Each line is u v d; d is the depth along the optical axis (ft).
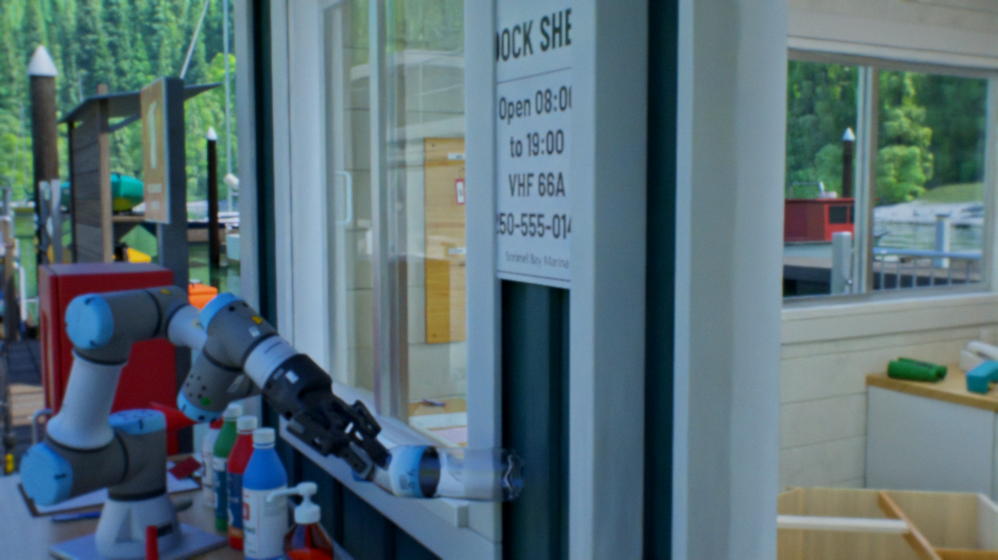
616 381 3.004
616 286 2.979
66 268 7.082
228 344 3.921
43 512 5.610
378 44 5.122
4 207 38.635
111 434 4.629
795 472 9.866
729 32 2.849
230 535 5.046
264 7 6.929
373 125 5.200
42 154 40.248
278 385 3.783
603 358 2.974
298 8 6.167
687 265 2.847
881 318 10.264
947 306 10.773
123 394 6.790
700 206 2.842
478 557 4.041
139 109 18.613
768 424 3.033
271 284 7.062
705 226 2.856
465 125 4.086
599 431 2.986
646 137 2.995
